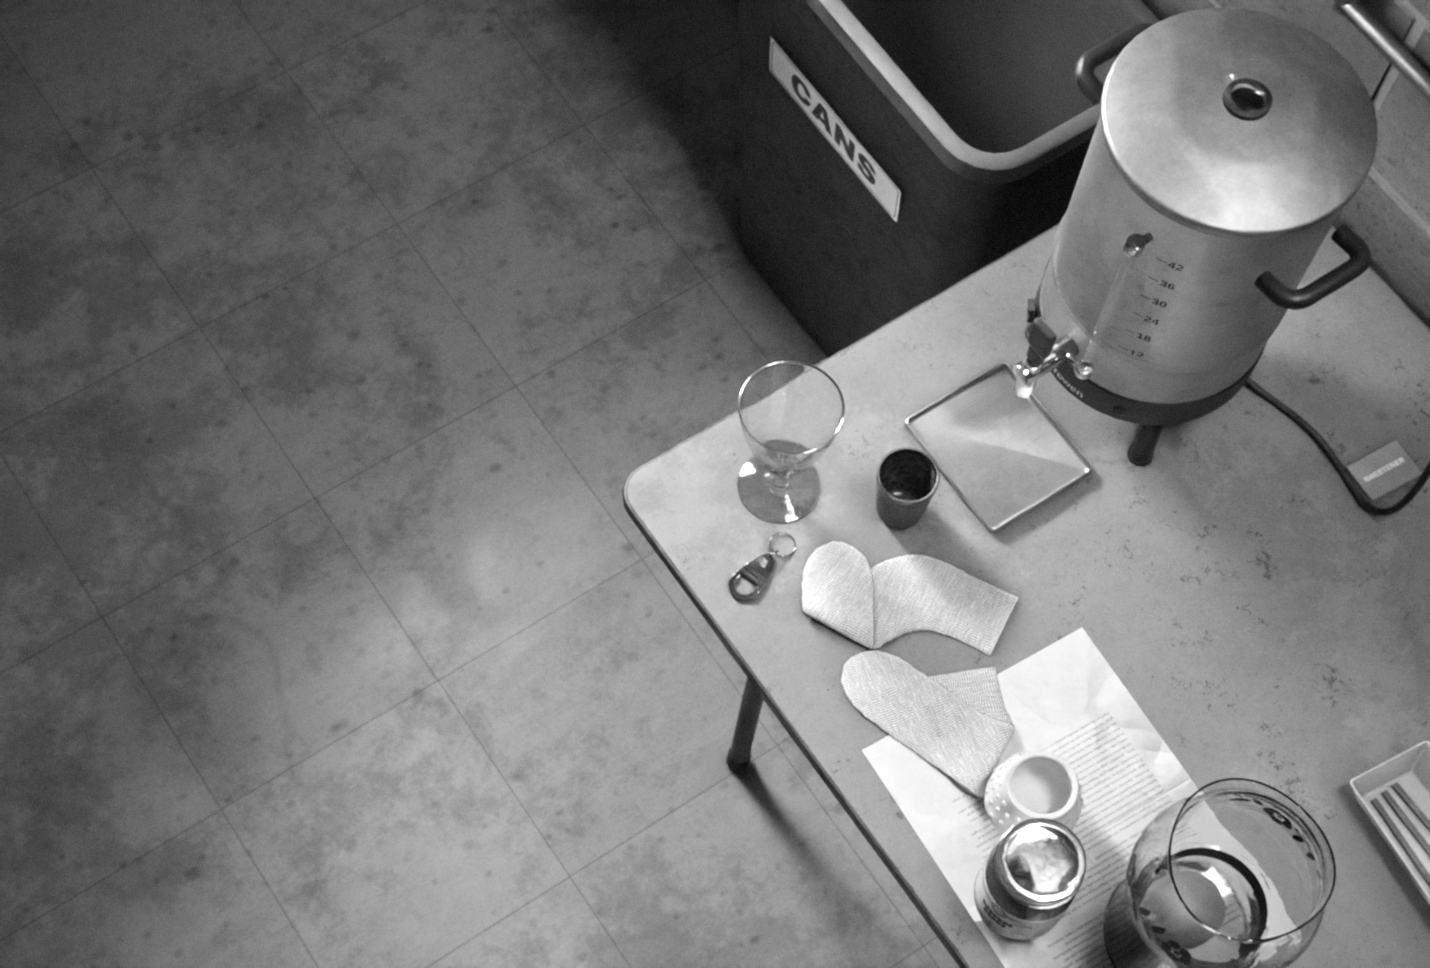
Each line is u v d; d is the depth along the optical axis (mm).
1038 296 1994
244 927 2594
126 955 2576
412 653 2744
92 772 2666
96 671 2720
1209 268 1731
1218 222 1672
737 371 2927
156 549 2791
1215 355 1866
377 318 2942
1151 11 2298
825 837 2664
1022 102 2520
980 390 2086
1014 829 1767
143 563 2782
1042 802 1897
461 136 3067
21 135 3042
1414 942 1881
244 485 2832
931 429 2066
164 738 2687
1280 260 1732
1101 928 1876
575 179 3044
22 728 2687
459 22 3147
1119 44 1809
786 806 2678
